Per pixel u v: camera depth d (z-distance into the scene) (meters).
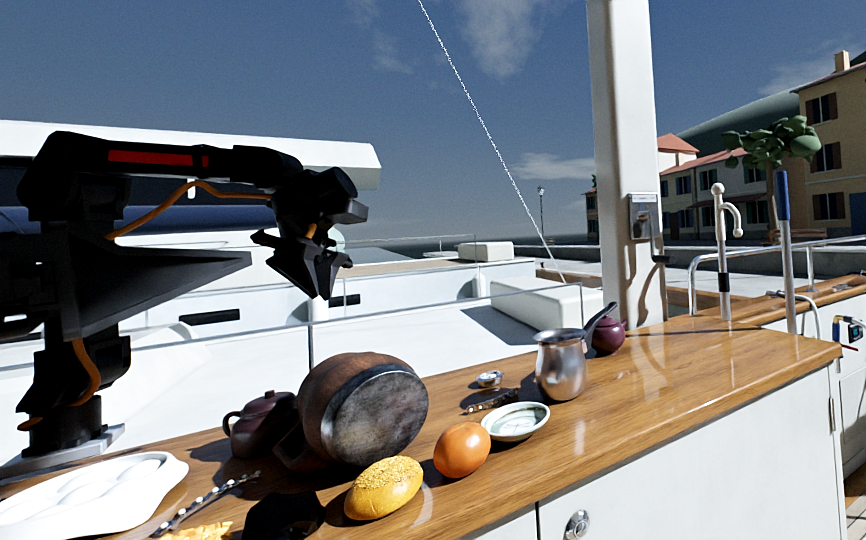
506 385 0.722
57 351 0.547
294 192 0.623
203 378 3.180
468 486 0.434
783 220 0.999
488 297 2.686
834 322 1.580
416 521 0.385
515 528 0.439
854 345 1.776
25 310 0.207
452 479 0.449
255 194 0.635
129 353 0.606
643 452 0.546
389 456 0.475
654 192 1.189
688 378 0.703
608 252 1.161
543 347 0.640
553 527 0.464
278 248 0.565
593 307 3.759
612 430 0.537
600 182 1.187
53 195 0.539
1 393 2.058
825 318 1.649
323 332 4.633
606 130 1.148
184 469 0.476
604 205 1.172
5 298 0.168
